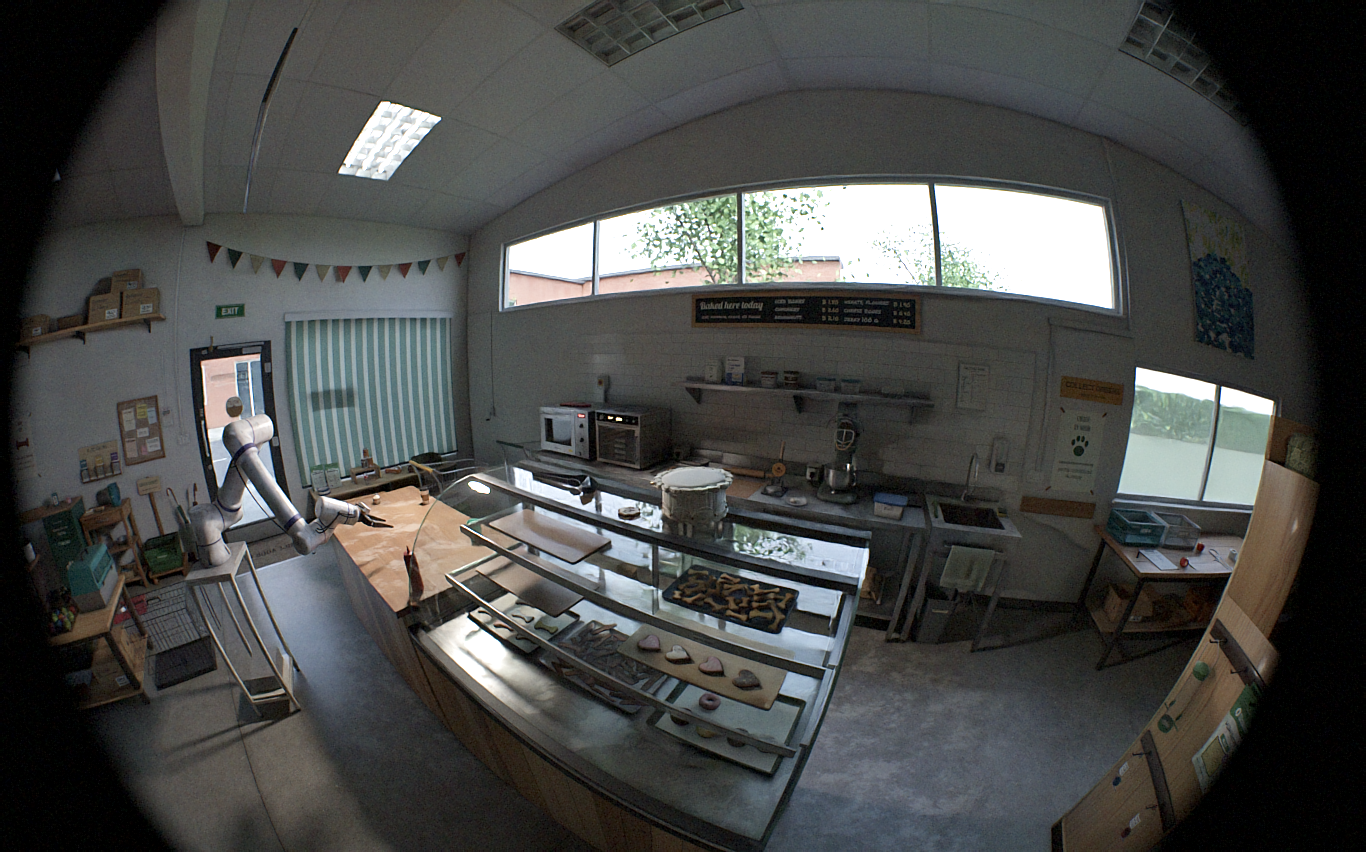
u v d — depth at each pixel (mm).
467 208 3949
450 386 4851
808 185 2599
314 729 1073
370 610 1581
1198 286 894
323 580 2389
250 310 2435
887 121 2114
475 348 4927
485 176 3340
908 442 2497
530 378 4394
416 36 1294
